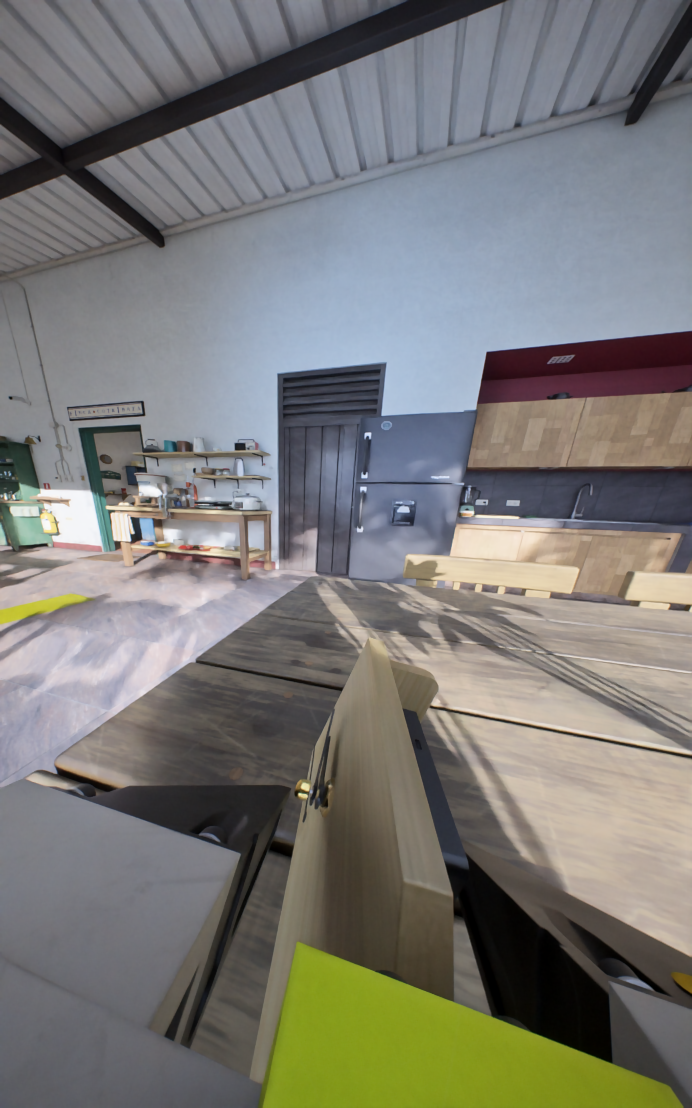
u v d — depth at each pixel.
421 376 2.333
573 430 2.329
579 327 1.992
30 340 3.296
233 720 0.223
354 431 2.633
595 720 0.235
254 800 0.072
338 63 1.406
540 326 2.046
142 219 2.380
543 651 0.348
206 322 2.688
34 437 3.705
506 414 2.423
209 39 1.391
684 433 2.152
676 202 1.720
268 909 0.122
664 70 1.447
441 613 0.462
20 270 3.022
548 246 1.922
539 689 0.274
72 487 3.768
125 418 3.237
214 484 3.143
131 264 2.729
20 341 3.339
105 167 1.976
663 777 0.186
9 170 1.986
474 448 2.558
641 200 1.755
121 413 3.212
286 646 0.341
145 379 3.030
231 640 0.351
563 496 2.745
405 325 2.266
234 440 2.945
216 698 0.247
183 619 1.806
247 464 2.981
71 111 1.667
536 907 0.052
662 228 1.764
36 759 0.820
